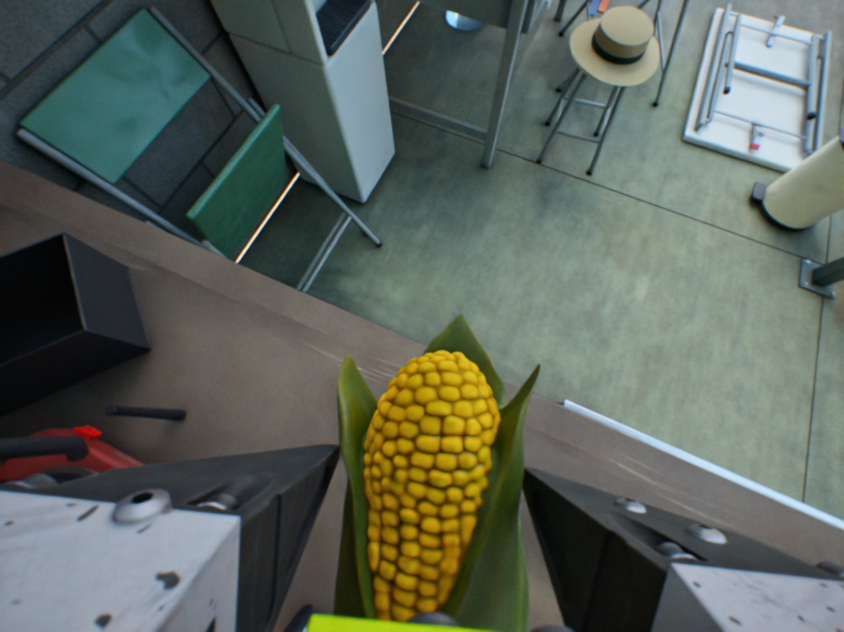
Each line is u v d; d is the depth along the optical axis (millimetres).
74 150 765
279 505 61
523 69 1819
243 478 66
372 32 1092
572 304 1407
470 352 121
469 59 1838
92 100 775
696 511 370
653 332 1373
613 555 61
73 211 478
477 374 99
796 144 1634
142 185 984
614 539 62
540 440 390
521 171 1613
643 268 1461
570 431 394
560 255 1477
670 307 1407
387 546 84
